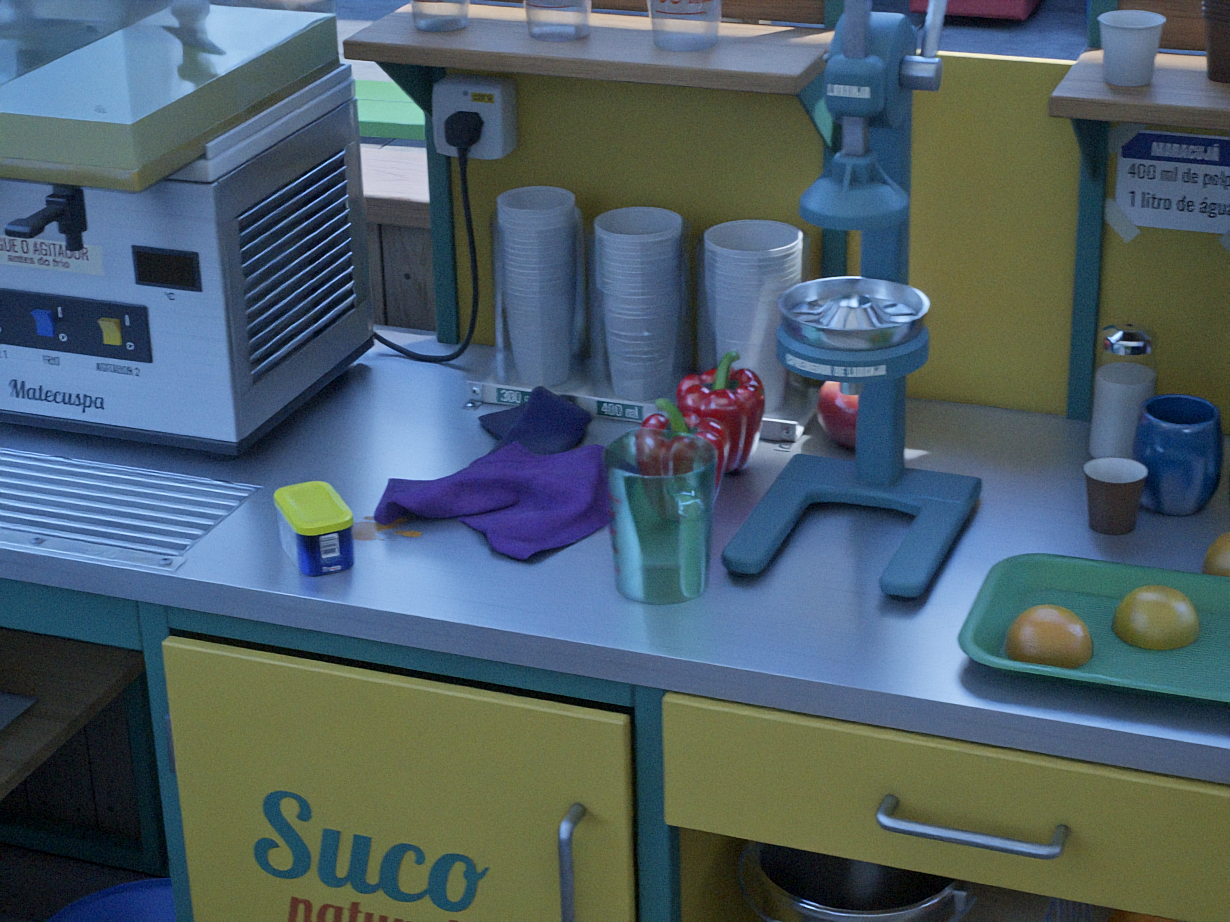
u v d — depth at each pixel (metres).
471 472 2.262
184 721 2.234
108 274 2.336
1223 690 1.946
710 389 2.330
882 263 2.174
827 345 2.064
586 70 2.293
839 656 2.017
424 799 2.168
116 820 3.249
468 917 2.205
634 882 2.309
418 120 4.858
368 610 2.117
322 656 2.547
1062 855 1.954
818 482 2.269
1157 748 1.894
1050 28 7.145
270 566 2.192
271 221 2.377
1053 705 1.937
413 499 2.250
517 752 2.110
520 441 2.404
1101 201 2.342
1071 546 2.189
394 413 2.500
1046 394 2.450
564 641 2.056
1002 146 2.364
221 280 2.293
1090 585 2.099
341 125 2.480
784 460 2.372
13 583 2.266
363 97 5.016
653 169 2.507
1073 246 2.378
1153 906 1.942
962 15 7.120
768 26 2.381
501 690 2.721
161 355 2.352
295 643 2.174
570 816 2.090
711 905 2.293
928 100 2.372
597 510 2.262
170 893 2.826
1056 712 1.927
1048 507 2.263
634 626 2.073
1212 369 2.377
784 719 1.999
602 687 2.073
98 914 2.806
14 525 2.282
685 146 2.484
